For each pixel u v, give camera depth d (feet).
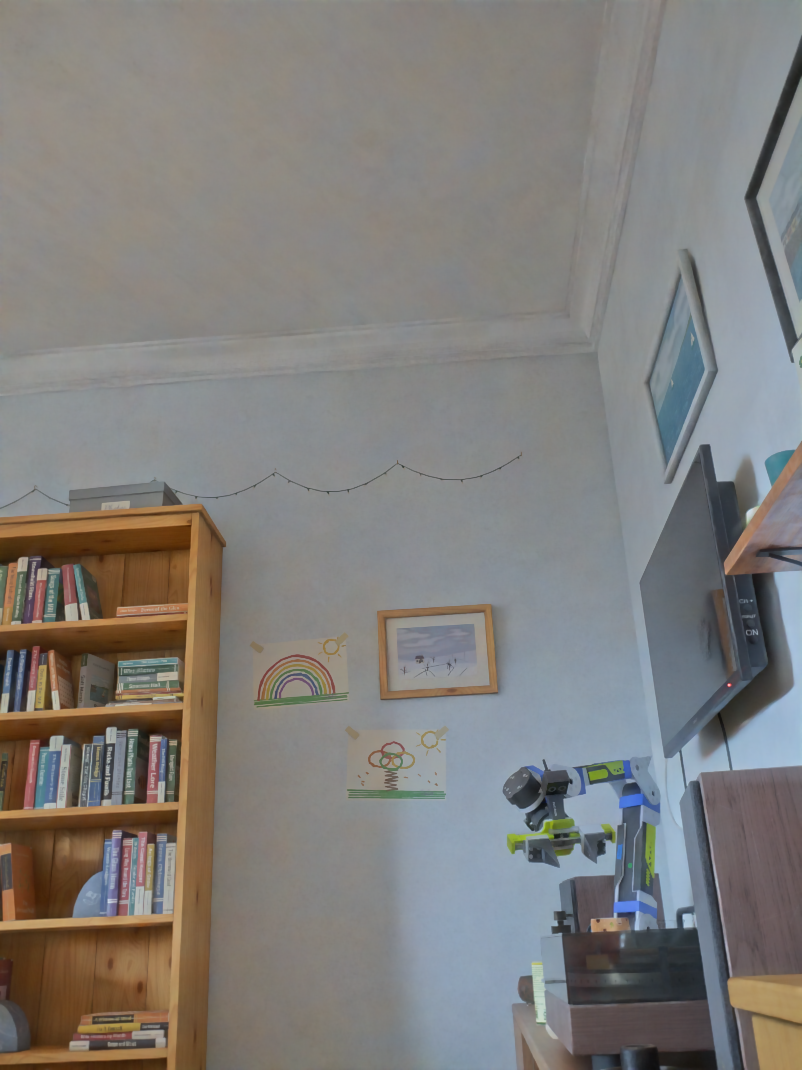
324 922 9.166
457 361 11.380
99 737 9.058
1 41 7.606
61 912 9.260
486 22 7.632
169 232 9.685
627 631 10.030
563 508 10.599
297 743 9.825
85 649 10.037
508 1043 8.678
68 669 9.701
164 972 8.996
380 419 11.175
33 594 9.682
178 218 9.507
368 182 9.169
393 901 9.195
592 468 10.757
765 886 2.826
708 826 2.915
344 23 7.587
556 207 9.589
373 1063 8.691
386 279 10.508
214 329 11.213
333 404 11.294
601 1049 3.390
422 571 10.435
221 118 8.396
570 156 8.973
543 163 9.040
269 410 11.322
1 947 9.177
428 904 9.163
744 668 5.275
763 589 5.763
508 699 9.847
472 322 11.216
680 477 7.647
